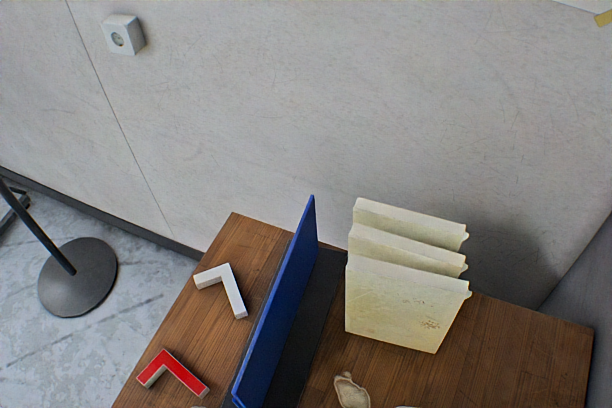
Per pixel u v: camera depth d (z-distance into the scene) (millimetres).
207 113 1088
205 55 935
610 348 611
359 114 894
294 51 835
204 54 934
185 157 1287
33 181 2071
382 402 644
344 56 798
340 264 784
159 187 1505
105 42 1029
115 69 1098
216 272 772
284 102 953
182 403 653
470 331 703
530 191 852
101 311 1735
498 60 674
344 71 825
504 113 745
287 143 1054
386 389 655
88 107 1300
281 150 1083
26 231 2004
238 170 1225
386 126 888
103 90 1197
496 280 1125
